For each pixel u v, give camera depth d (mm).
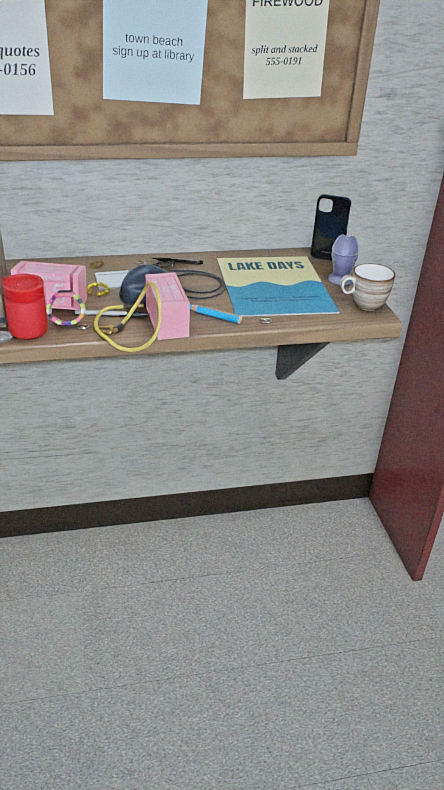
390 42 1447
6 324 1311
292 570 1992
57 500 2014
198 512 2151
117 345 1268
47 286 1336
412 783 1513
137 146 1442
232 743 1569
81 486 2000
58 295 1279
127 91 1385
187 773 1510
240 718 1619
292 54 1404
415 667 1749
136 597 1891
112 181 1504
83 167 1475
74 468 1956
